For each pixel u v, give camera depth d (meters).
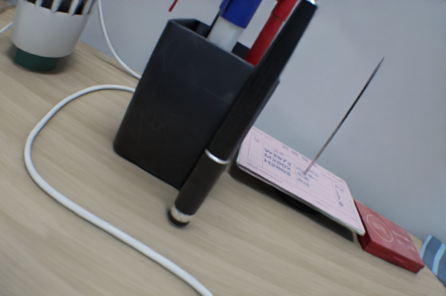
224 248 0.182
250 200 0.244
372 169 0.379
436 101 0.330
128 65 0.370
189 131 0.189
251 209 0.233
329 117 0.362
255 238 0.205
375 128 0.358
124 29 0.353
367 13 0.307
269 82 0.138
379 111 0.349
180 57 0.172
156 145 0.195
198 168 0.160
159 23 0.345
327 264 0.219
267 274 0.180
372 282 0.226
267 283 0.173
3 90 0.184
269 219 0.234
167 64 0.175
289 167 0.297
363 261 0.250
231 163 0.279
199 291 0.142
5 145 0.148
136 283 0.130
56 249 0.119
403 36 0.308
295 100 0.360
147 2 0.337
